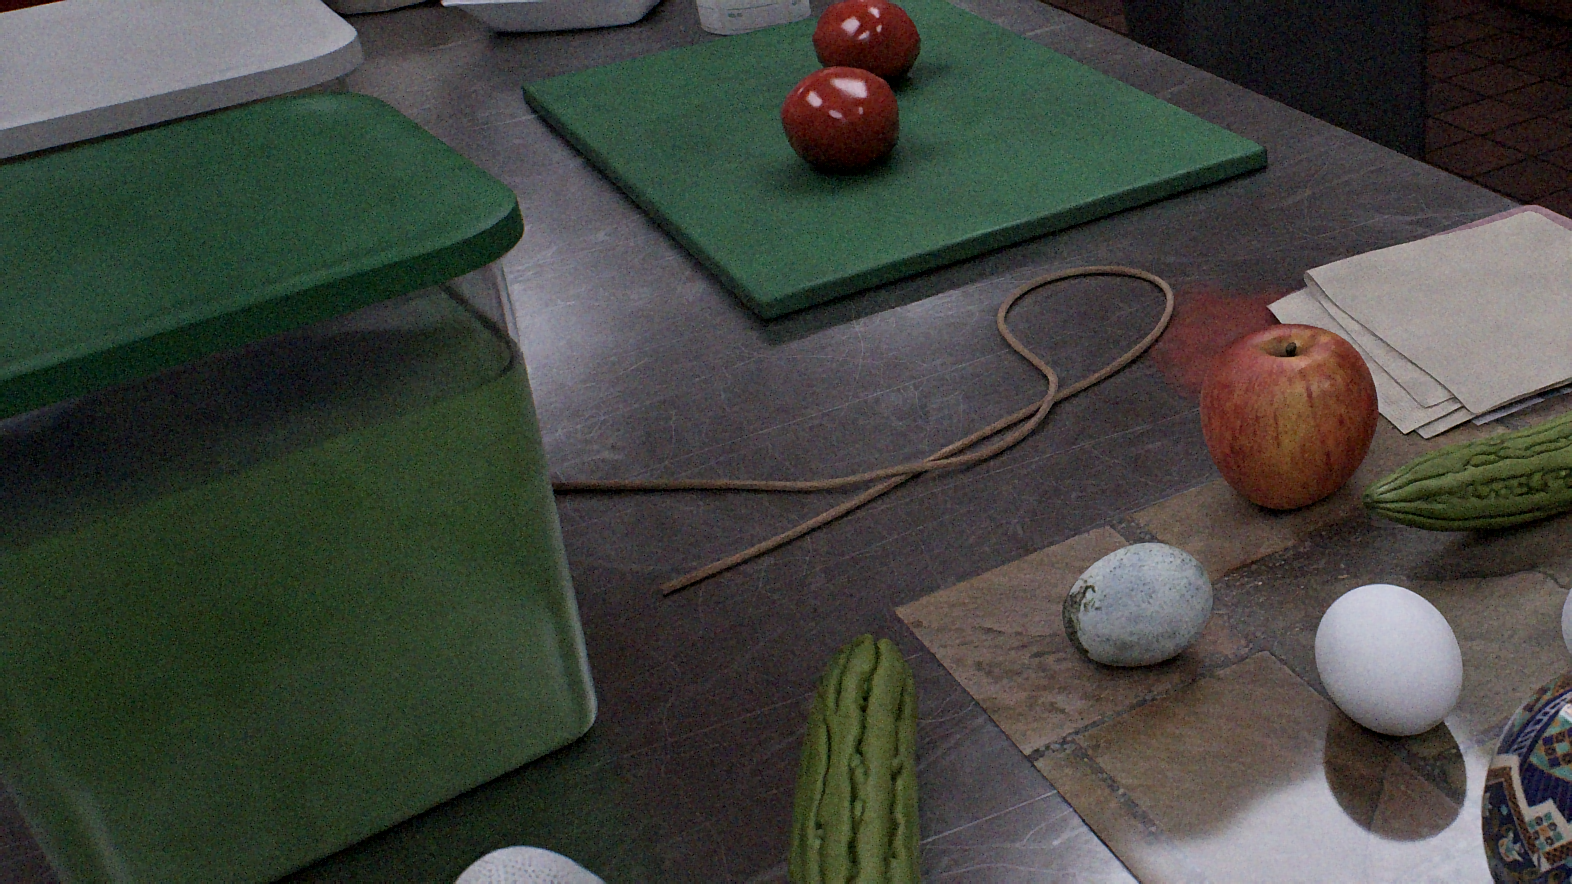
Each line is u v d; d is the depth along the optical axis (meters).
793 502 0.754
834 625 0.673
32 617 0.493
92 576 0.499
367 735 0.567
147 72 0.706
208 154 0.613
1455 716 0.600
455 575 0.567
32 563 0.488
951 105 1.150
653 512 0.754
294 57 0.701
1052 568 0.695
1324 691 0.616
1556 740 0.451
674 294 0.950
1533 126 3.649
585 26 1.406
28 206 0.579
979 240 0.963
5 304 0.508
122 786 0.524
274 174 0.590
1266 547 0.697
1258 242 0.959
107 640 0.507
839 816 0.520
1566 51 4.051
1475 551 0.685
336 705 0.557
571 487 0.773
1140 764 0.589
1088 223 0.997
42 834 0.523
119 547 0.501
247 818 0.552
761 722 0.624
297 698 0.549
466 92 1.288
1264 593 0.670
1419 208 0.985
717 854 0.567
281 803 0.557
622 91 1.222
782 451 0.793
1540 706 0.461
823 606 0.684
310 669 0.548
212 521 0.514
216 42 0.738
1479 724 0.596
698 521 0.745
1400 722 0.570
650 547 0.730
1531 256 0.888
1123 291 0.916
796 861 0.520
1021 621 0.665
